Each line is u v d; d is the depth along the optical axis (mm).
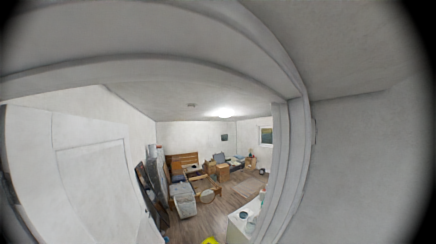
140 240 298
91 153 211
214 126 4310
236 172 3510
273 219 222
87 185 144
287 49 92
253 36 56
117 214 249
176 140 3525
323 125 280
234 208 1581
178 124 3573
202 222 1236
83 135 172
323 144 278
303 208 302
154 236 533
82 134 167
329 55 56
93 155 223
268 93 172
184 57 82
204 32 52
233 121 4840
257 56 80
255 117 3333
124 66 60
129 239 216
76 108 170
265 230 228
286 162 226
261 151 3415
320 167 278
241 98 1119
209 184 2766
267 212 260
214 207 1682
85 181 140
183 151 3641
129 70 69
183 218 1309
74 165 109
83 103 213
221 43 66
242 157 4081
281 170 240
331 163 221
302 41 63
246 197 1897
